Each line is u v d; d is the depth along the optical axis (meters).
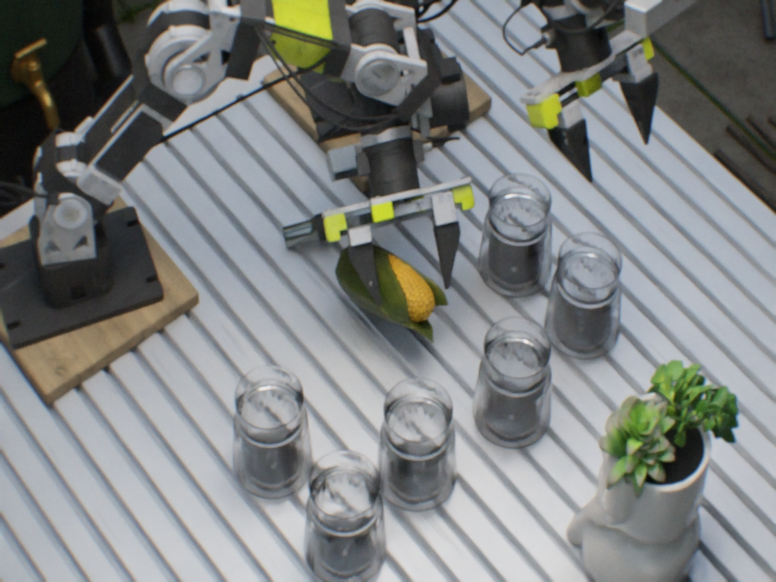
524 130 2.070
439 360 1.871
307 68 1.708
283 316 1.891
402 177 1.788
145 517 1.731
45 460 1.785
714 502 1.753
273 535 1.736
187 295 1.884
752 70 3.252
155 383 1.848
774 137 3.145
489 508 1.747
